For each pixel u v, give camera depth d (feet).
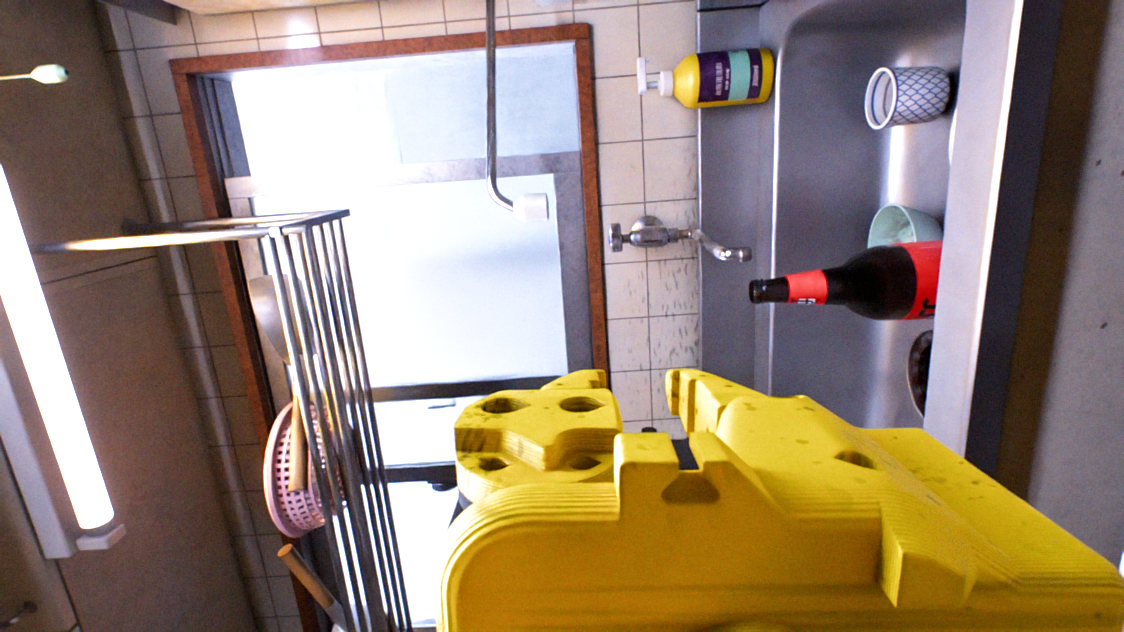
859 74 2.675
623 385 3.531
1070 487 1.640
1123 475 1.627
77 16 2.909
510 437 0.219
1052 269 1.474
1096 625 0.175
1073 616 0.174
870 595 0.174
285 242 2.519
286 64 3.051
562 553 0.173
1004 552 0.183
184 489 3.447
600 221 3.265
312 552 4.103
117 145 3.111
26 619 2.622
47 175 2.681
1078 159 1.401
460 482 0.218
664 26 2.989
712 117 3.035
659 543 0.171
